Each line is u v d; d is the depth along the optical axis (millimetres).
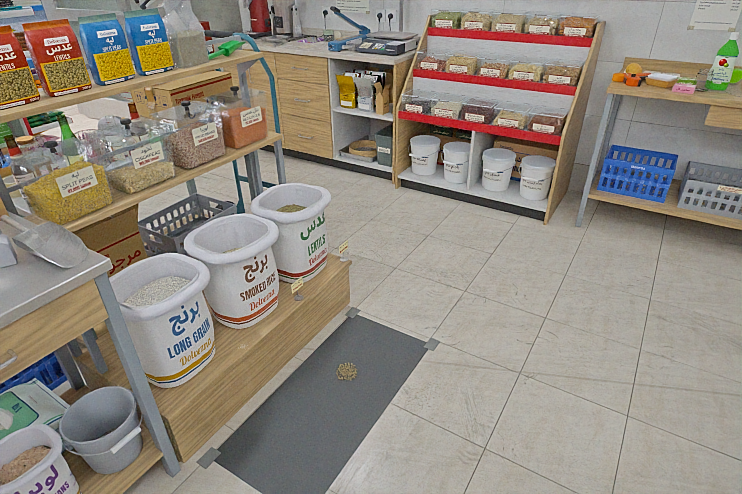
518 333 2150
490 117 2887
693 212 2618
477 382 1911
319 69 3382
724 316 2225
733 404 1801
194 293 1465
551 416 1768
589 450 1647
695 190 2587
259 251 1673
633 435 1694
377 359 2023
